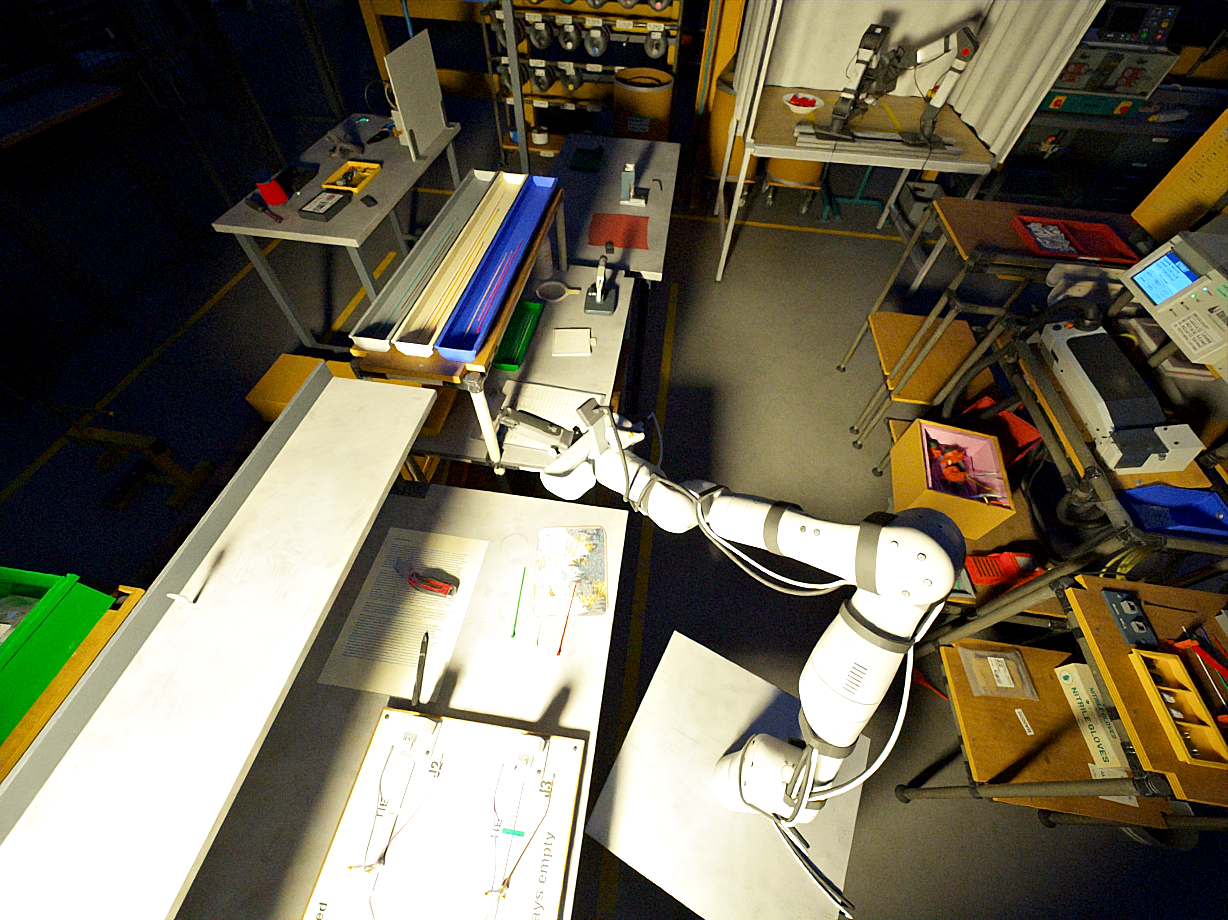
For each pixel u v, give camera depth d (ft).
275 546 2.310
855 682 1.890
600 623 3.290
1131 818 3.867
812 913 2.722
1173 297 4.045
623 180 6.681
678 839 2.900
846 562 1.785
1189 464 3.884
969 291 10.651
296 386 7.010
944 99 7.674
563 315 5.145
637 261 5.993
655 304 9.992
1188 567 6.739
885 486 7.404
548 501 3.860
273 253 10.657
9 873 1.586
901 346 7.427
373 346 3.318
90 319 8.588
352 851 2.487
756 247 11.469
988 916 4.491
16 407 7.783
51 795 1.712
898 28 9.204
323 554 2.293
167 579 2.091
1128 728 2.892
